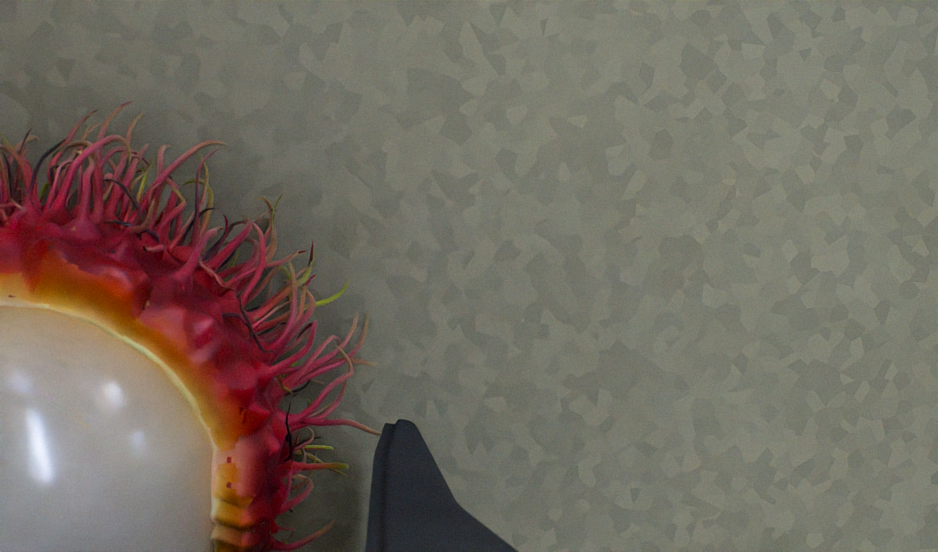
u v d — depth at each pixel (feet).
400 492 0.367
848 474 0.521
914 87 0.491
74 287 0.379
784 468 0.518
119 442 0.372
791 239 0.499
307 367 0.439
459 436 0.502
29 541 0.361
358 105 0.472
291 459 0.430
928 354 0.514
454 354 0.495
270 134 0.472
